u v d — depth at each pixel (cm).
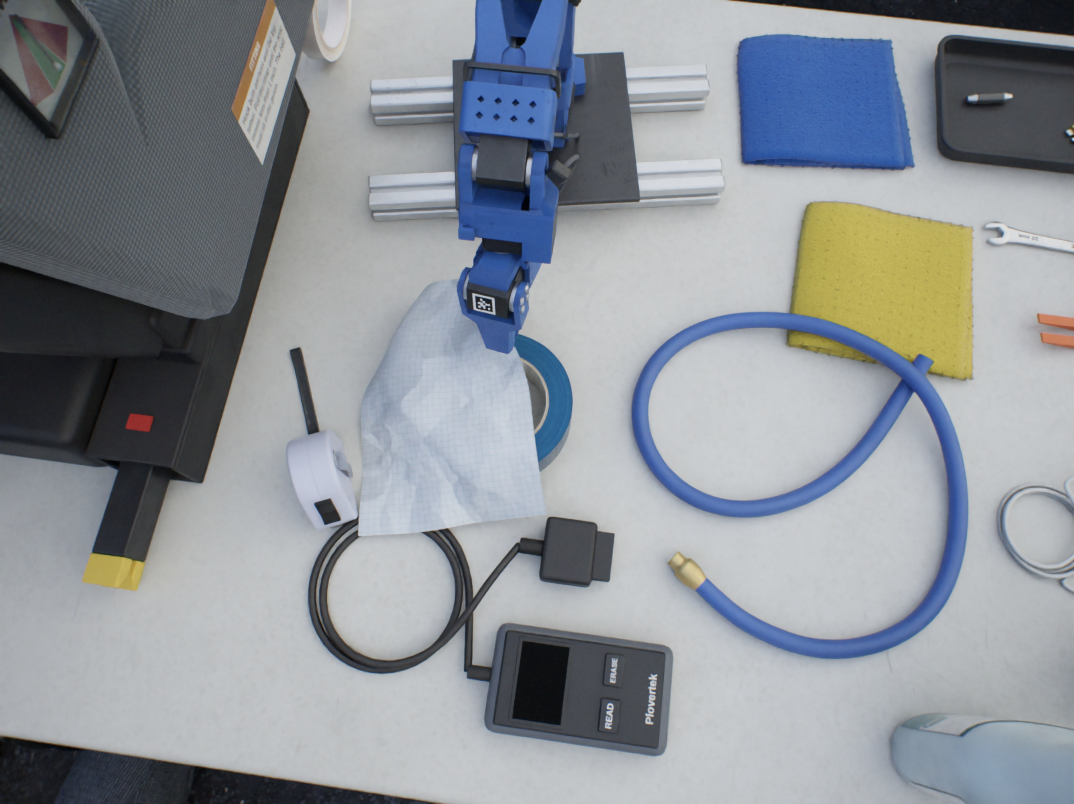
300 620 60.0
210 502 63.1
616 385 66.4
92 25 37.7
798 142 72.8
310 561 61.5
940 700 58.1
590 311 68.7
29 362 59.1
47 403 58.0
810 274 68.7
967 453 64.4
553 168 45.8
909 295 68.0
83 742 57.3
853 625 59.9
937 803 55.8
